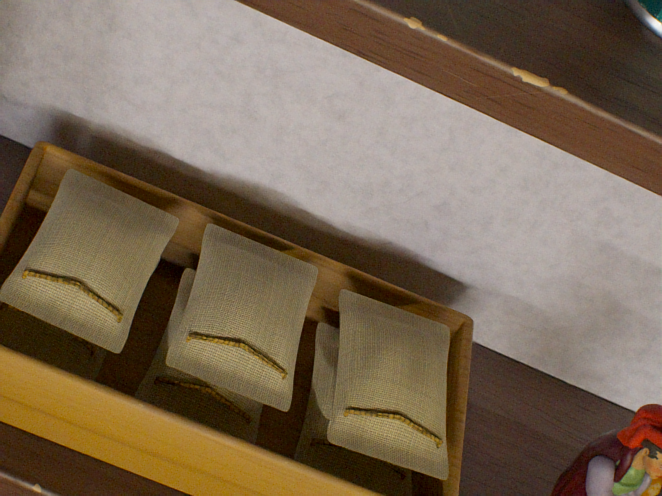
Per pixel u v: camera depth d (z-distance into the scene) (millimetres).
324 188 858
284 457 724
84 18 815
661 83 571
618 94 553
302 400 812
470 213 853
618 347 894
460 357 824
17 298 718
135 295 743
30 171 790
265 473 728
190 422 717
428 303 843
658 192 557
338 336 831
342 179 853
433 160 835
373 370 754
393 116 822
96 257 735
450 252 872
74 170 794
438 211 855
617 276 863
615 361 901
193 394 754
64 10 814
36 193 828
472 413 864
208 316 742
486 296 887
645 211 833
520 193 839
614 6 599
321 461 763
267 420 793
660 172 552
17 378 710
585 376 912
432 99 812
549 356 907
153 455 731
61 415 722
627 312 877
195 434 718
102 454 735
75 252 733
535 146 819
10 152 863
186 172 867
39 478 718
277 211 873
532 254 863
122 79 835
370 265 887
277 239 829
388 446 743
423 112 817
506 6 565
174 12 804
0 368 708
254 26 802
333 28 537
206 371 731
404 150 834
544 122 547
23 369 706
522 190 838
